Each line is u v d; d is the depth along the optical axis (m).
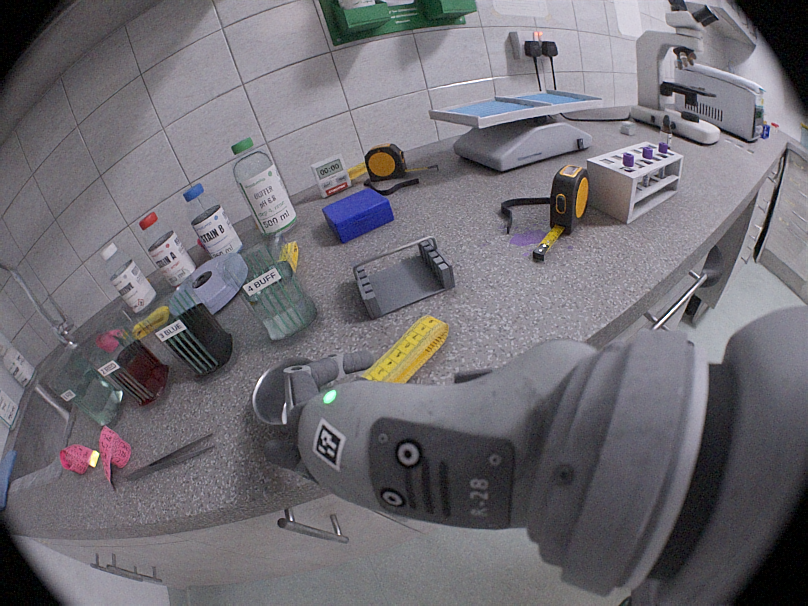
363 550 0.623
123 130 0.419
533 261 0.307
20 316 0.451
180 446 0.237
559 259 0.300
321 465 0.094
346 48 0.518
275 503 0.203
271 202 0.467
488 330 0.259
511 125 0.491
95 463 0.229
